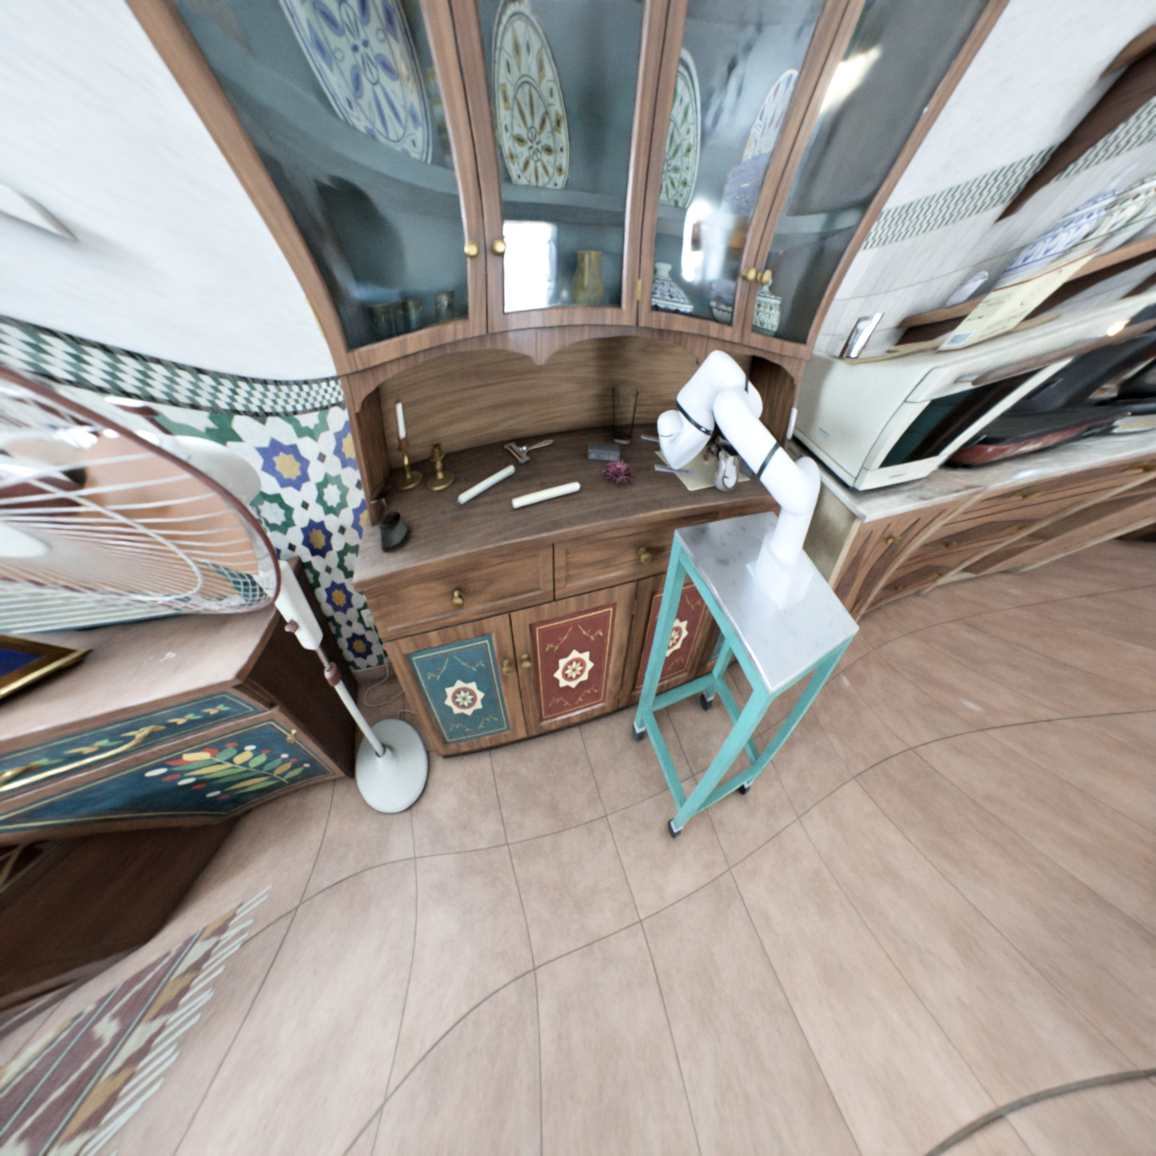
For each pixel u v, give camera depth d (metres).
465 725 1.232
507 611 0.985
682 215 0.652
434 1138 0.764
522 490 0.976
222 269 0.698
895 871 1.084
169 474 0.450
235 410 0.806
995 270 1.413
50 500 0.468
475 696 1.155
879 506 1.096
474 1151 0.754
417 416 1.015
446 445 1.111
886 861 1.096
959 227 1.240
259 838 1.087
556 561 0.944
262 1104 0.821
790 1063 0.834
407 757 1.309
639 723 1.383
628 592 1.098
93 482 0.472
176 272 0.698
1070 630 1.919
